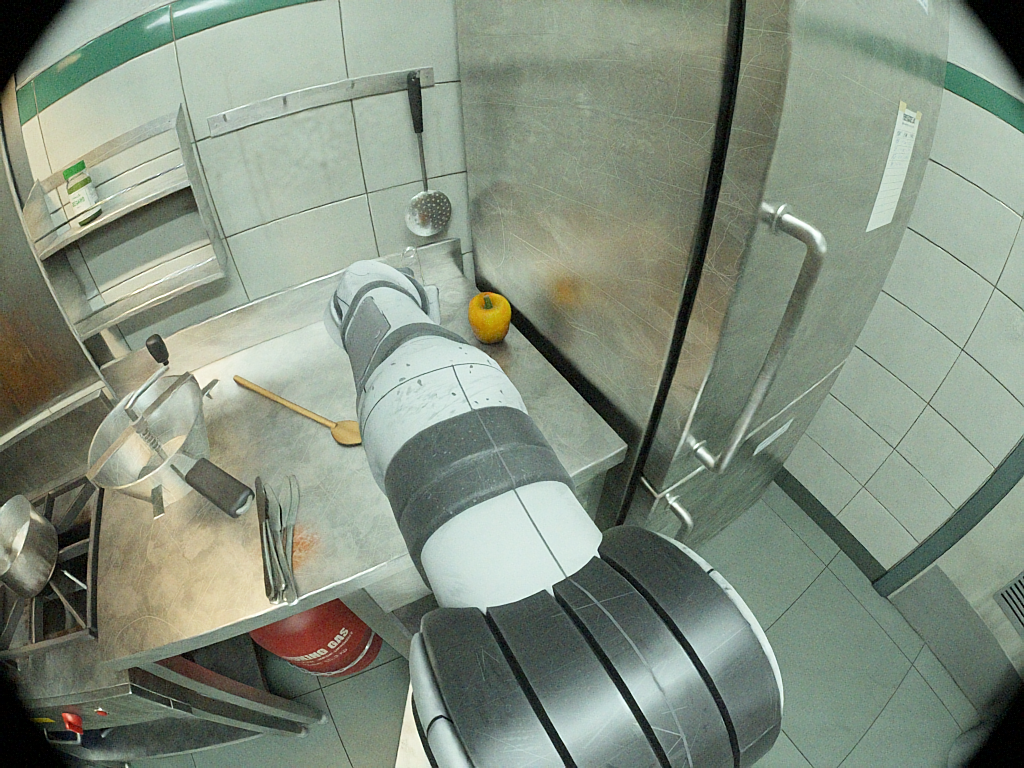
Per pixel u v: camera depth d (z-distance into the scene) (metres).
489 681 0.061
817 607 1.162
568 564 0.083
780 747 0.845
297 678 1.058
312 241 0.812
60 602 0.575
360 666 1.010
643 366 0.575
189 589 0.455
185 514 0.542
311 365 0.794
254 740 0.882
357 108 0.692
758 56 0.260
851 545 1.255
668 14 0.306
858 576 1.214
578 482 0.633
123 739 0.613
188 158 0.534
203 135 0.569
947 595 0.864
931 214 0.718
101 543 0.481
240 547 0.512
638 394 0.609
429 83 0.721
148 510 0.540
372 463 0.122
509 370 0.771
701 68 0.312
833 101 0.294
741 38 0.273
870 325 1.008
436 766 0.059
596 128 0.471
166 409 0.552
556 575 0.081
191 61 0.471
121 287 0.627
